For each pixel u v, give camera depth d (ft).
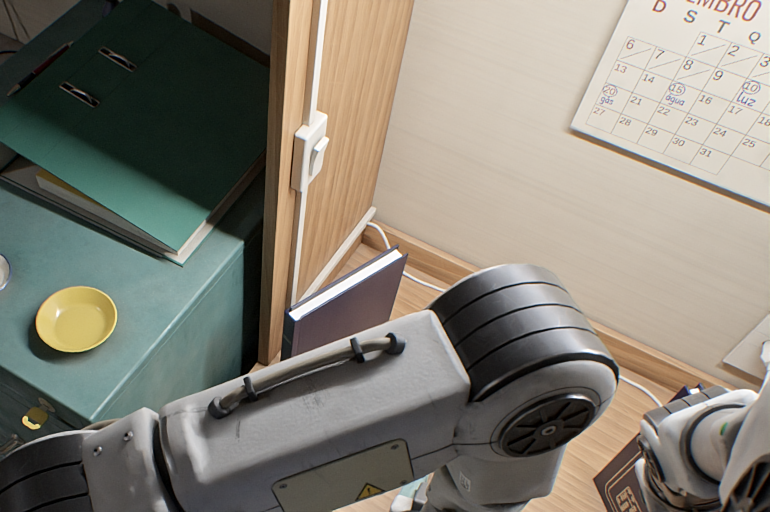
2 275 2.910
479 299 1.319
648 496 2.088
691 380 3.500
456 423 1.291
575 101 2.872
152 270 2.930
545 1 2.664
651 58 2.580
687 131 2.693
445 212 3.638
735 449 1.121
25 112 3.027
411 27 3.023
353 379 1.332
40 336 2.702
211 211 2.966
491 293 1.314
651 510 2.082
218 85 3.237
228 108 3.193
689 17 2.425
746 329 3.191
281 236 2.939
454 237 3.725
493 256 3.675
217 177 3.038
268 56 3.536
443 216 3.664
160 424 1.394
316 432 1.296
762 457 0.869
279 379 1.357
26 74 3.493
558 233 3.363
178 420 1.369
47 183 3.071
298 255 3.141
